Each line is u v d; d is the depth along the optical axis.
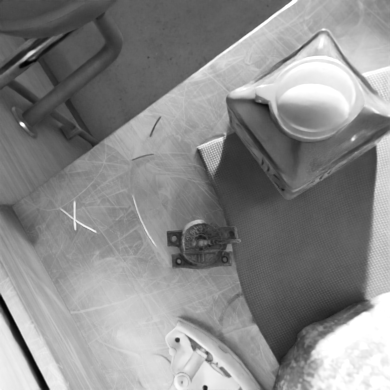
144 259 0.438
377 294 0.379
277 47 0.427
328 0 0.420
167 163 0.443
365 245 0.386
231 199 0.420
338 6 0.416
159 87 1.410
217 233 0.412
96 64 0.777
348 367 0.313
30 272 0.427
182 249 0.422
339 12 0.416
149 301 0.431
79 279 0.454
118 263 0.444
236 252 0.413
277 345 0.394
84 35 1.505
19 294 0.384
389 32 0.402
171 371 0.418
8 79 0.667
